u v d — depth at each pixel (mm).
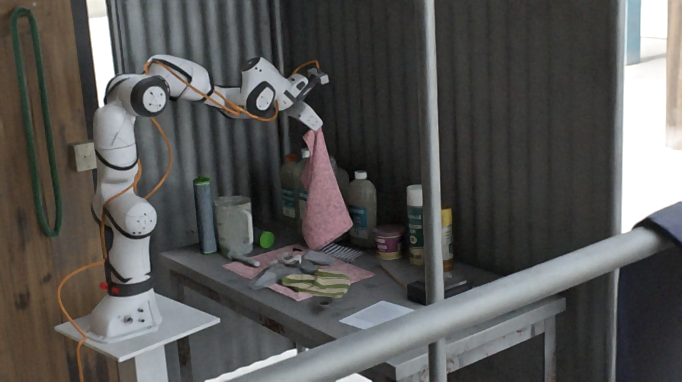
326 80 3178
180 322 2951
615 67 2548
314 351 742
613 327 2733
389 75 3313
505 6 2859
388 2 3235
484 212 3099
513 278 859
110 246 3462
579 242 2820
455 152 3143
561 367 2979
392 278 3066
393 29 3250
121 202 2805
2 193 3181
